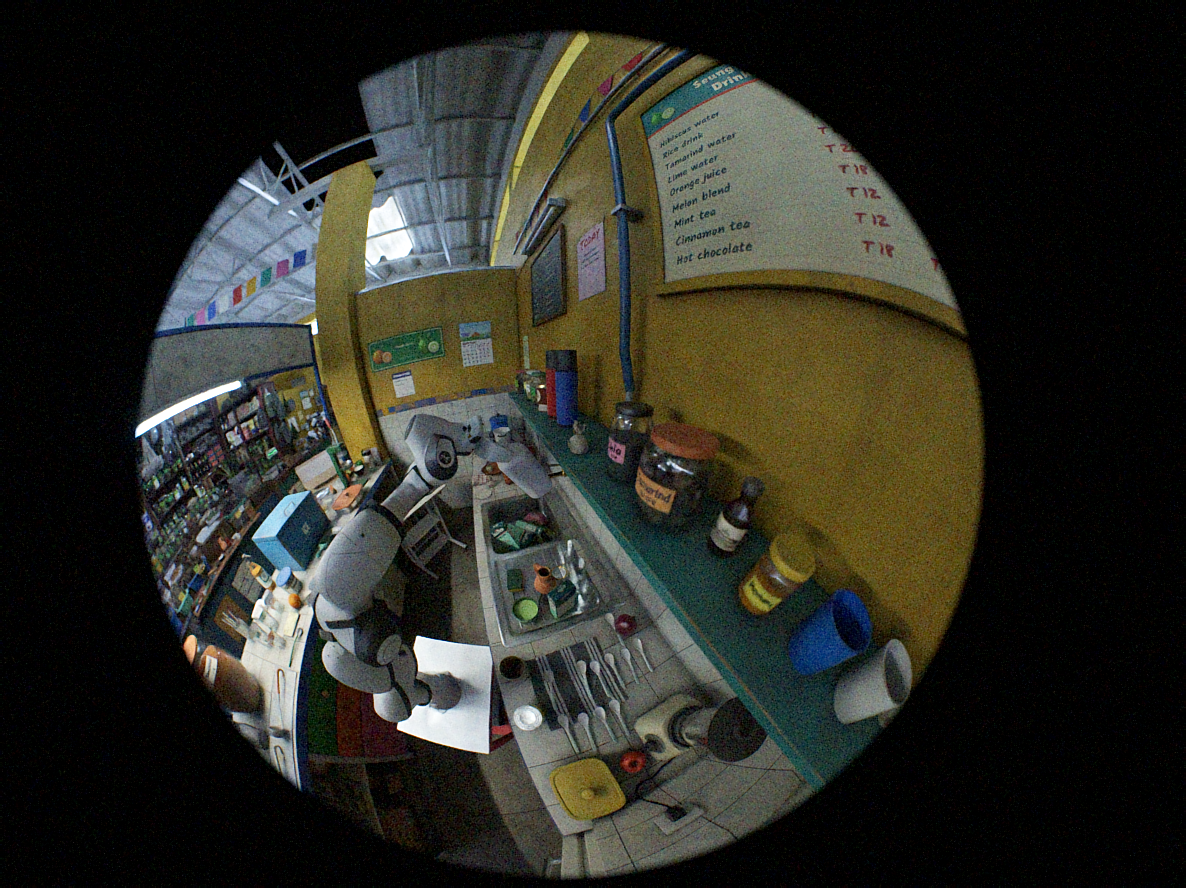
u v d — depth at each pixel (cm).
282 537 45.2
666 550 27.5
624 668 45.8
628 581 73.9
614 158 19.1
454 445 47.0
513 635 57.8
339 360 116.1
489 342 178.8
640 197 26.6
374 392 153.8
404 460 193.7
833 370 11.9
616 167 20.9
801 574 10.5
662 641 52.1
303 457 190.5
